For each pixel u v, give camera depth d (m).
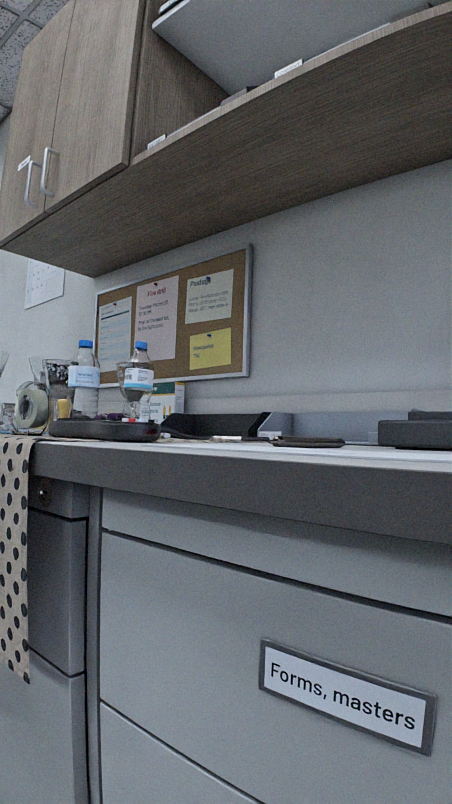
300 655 0.254
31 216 1.054
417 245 0.795
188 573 0.319
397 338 0.811
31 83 1.157
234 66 0.963
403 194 0.815
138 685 0.348
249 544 0.285
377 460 0.246
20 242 1.181
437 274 0.769
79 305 1.527
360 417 0.818
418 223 0.795
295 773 0.252
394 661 0.221
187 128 0.731
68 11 1.064
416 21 0.476
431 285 0.776
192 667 0.311
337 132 0.710
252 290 1.038
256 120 0.690
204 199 0.952
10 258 1.950
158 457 0.290
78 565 0.428
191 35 0.873
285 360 0.967
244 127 0.709
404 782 0.210
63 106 1.003
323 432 0.865
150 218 1.045
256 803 0.269
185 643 0.317
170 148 0.771
